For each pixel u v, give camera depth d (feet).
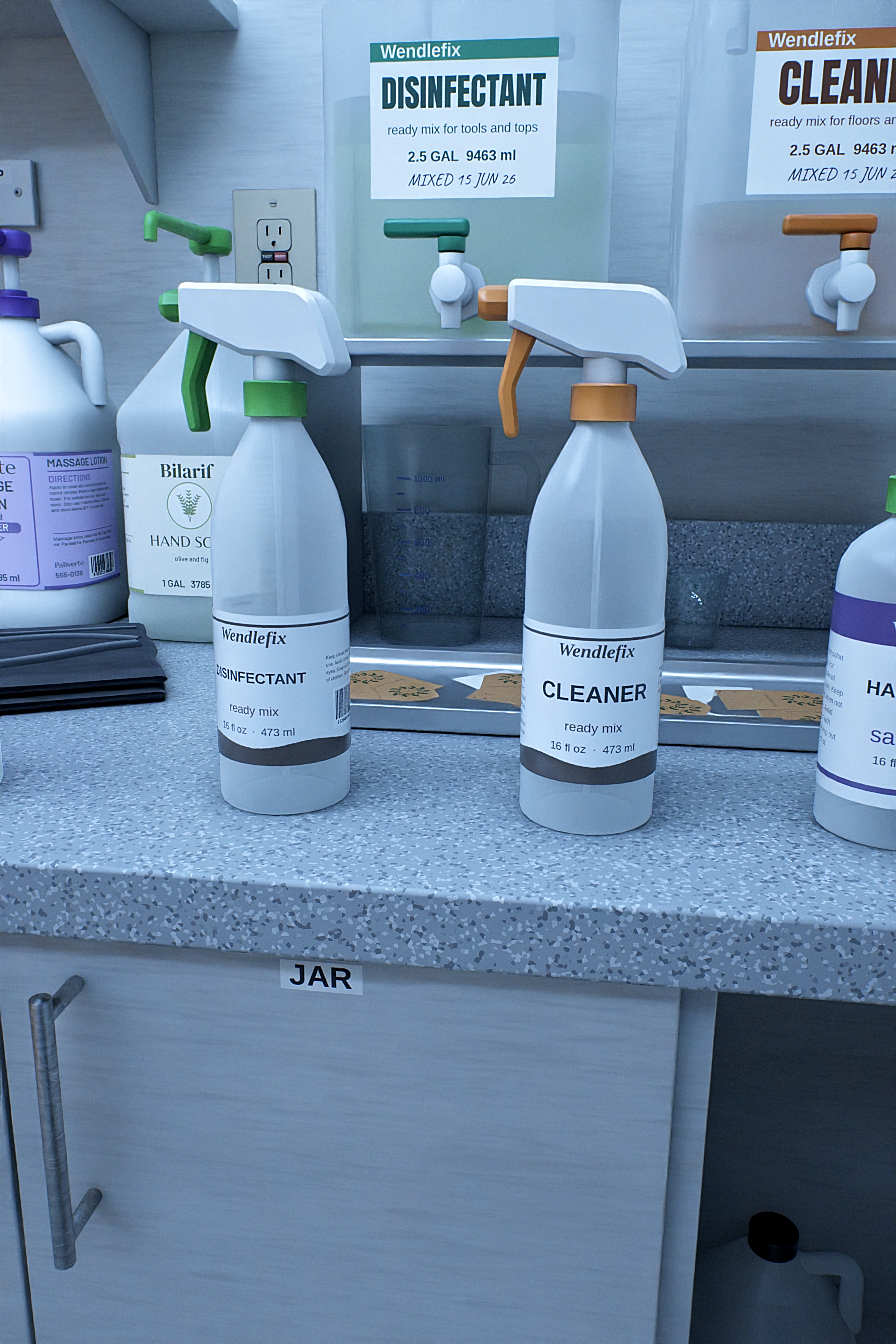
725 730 2.112
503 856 1.608
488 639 3.089
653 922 1.455
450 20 3.114
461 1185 1.756
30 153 3.370
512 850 1.630
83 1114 1.826
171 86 3.263
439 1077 1.712
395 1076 1.722
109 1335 1.938
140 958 1.734
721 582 3.284
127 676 2.386
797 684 2.564
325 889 1.511
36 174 3.383
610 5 2.320
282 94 3.226
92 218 3.392
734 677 2.600
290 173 3.278
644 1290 1.757
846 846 1.660
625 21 3.053
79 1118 1.829
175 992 1.741
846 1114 3.678
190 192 3.332
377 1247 1.809
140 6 3.004
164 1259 1.878
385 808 1.793
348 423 3.131
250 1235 1.840
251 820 1.735
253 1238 1.840
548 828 1.717
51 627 2.848
